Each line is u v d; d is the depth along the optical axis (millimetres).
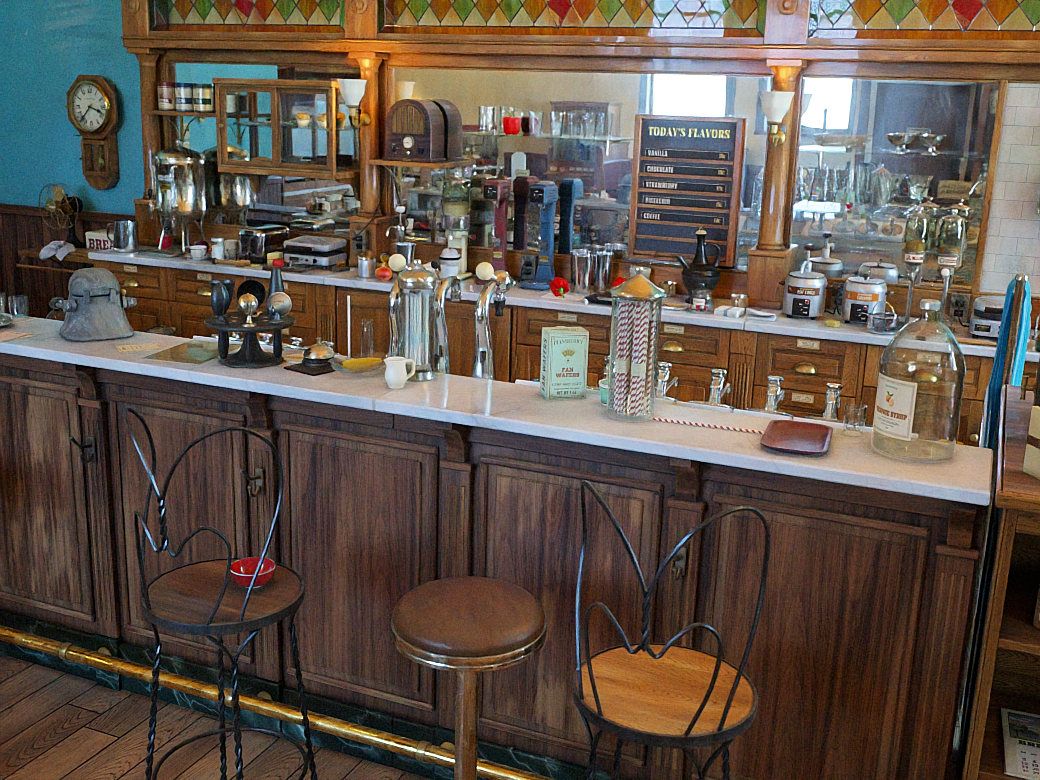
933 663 2426
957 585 2372
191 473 3159
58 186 6384
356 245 5704
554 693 2843
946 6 4577
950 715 2440
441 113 5524
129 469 3249
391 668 3032
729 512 1843
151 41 5951
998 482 2269
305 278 5472
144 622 3372
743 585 2575
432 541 2884
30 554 3493
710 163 5057
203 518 3178
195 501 3176
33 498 3432
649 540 2652
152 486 2233
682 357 4821
